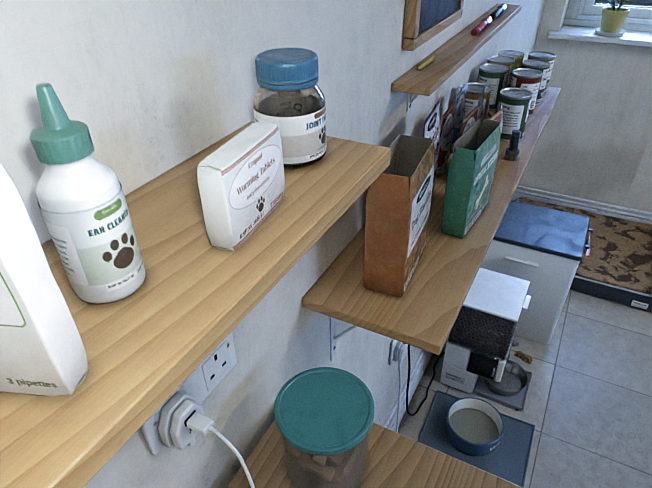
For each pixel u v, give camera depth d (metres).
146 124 0.408
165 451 0.553
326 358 0.941
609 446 1.634
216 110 0.480
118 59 0.369
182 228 0.365
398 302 0.755
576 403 1.772
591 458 1.601
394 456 0.691
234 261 0.331
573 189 2.691
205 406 0.603
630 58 2.265
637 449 1.623
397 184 0.660
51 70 0.326
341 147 0.474
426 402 1.789
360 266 0.829
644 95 2.313
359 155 0.459
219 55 0.464
